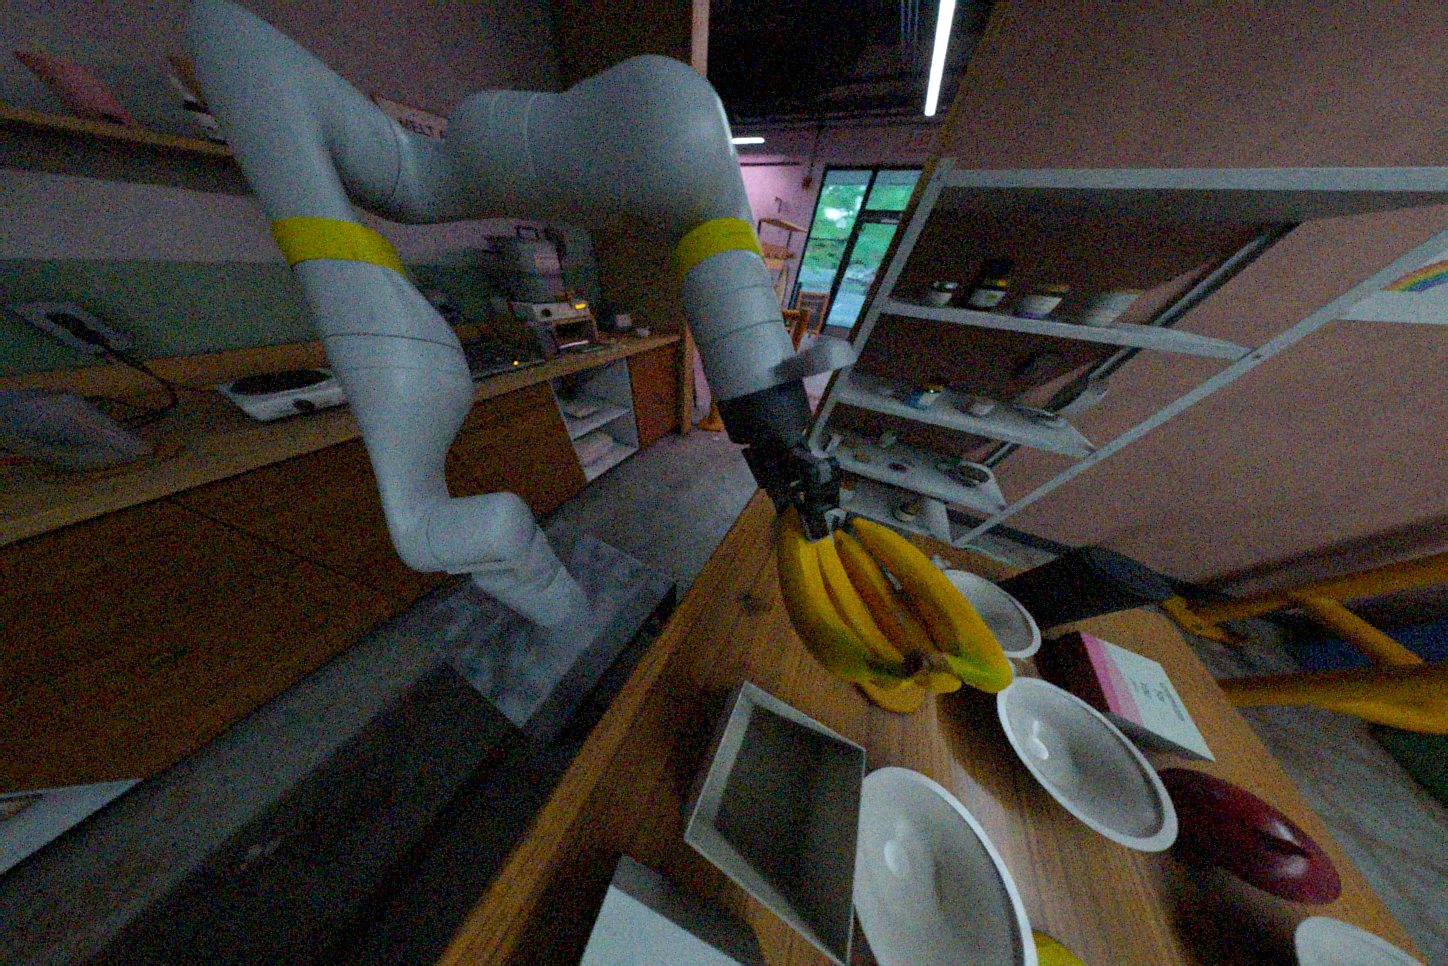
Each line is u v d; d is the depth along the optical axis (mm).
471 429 985
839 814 222
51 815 641
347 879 663
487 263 1270
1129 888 241
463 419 296
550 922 210
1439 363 788
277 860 676
